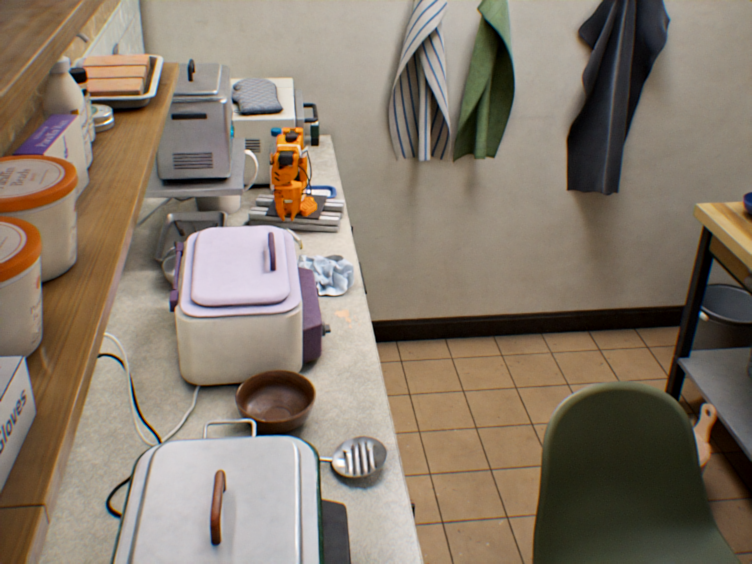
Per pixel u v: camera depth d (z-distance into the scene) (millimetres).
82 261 954
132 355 1720
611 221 3206
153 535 1069
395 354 3249
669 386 2972
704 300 3296
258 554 1046
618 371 3184
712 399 2697
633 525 1835
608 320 3412
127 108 1426
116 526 1315
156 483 1150
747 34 2921
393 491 1396
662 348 3326
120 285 1965
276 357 1608
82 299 882
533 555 1688
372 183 3005
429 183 3034
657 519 1837
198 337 1561
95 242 996
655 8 2769
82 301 879
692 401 3032
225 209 2297
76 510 1343
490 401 3006
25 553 585
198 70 2033
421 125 2843
